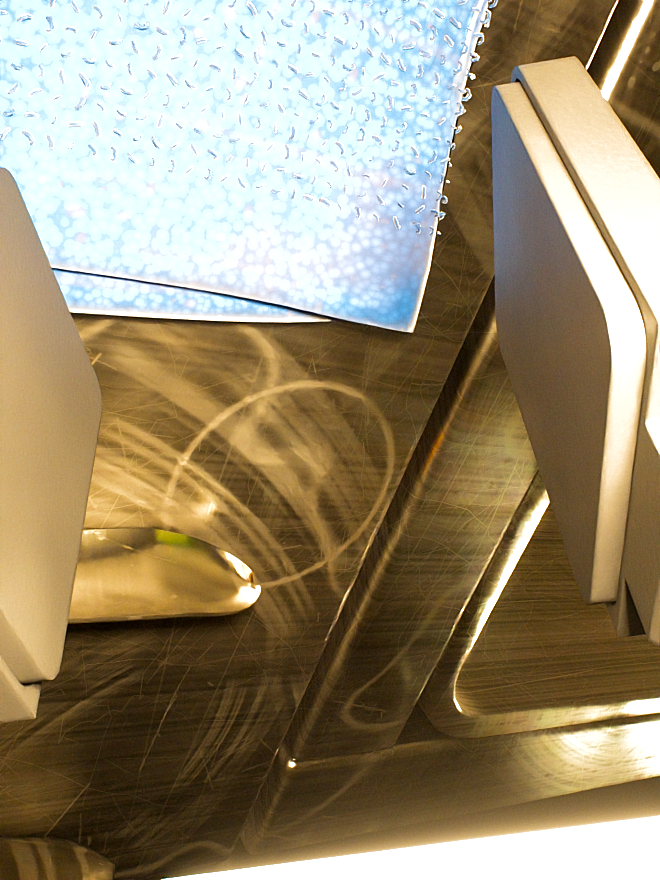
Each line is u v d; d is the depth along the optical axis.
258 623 0.266
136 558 0.223
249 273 0.188
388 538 0.277
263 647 0.273
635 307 0.056
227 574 0.232
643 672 0.425
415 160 0.190
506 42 0.202
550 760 0.395
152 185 0.171
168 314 0.189
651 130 0.234
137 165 0.168
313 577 0.266
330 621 0.280
